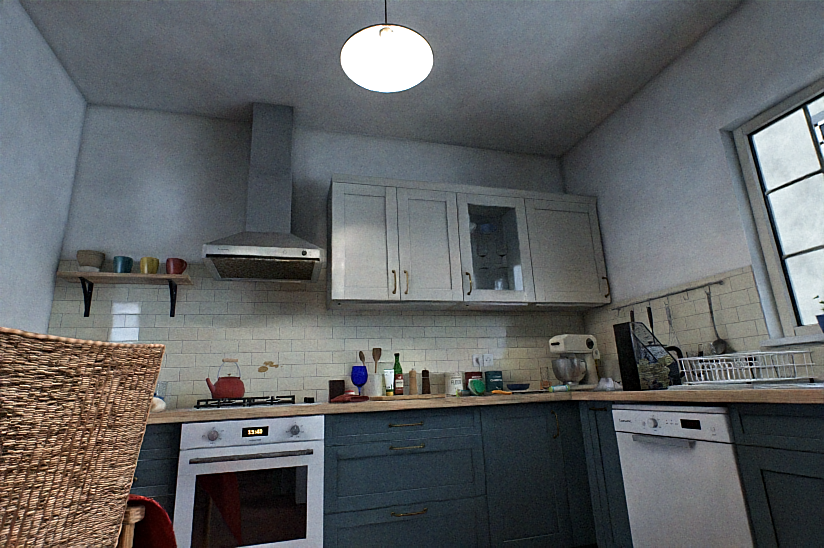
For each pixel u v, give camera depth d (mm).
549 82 2736
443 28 2289
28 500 881
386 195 2761
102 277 2369
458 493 2172
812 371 1755
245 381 2562
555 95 2862
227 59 2434
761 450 1497
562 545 2246
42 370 888
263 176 2673
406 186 2813
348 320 2817
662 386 2033
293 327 2714
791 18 1990
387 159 3207
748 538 1517
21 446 860
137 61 2420
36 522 897
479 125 3154
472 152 3428
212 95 2718
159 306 2540
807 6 1929
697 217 2416
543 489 2302
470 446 2248
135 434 1137
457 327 3009
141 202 2669
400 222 2739
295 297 2764
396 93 2774
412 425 2152
